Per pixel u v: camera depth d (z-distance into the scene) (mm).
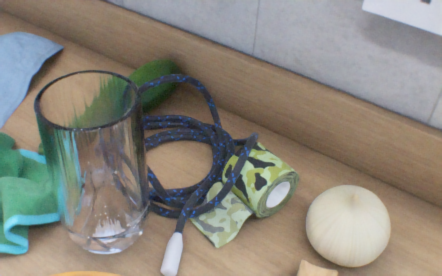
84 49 676
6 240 406
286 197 453
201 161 507
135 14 595
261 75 517
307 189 483
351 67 463
